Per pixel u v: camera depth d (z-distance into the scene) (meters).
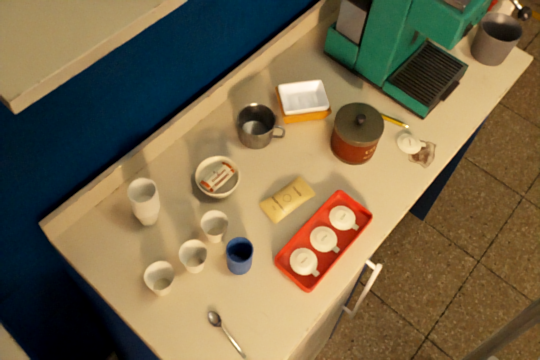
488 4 1.159
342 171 1.223
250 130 1.265
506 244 2.185
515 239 2.200
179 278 1.060
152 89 1.113
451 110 1.342
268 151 1.240
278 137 1.244
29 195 1.005
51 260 1.188
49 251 1.162
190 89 1.226
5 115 0.851
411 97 1.295
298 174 1.211
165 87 1.145
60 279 1.263
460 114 1.337
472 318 2.008
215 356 0.985
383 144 1.272
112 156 1.139
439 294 2.050
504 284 2.090
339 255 1.086
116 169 1.116
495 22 1.433
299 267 1.077
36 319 1.283
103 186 1.115
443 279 2.084
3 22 0.618
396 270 2.091
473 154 2.419
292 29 1.378
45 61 0.590
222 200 1.161
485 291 2.069
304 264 1.079
